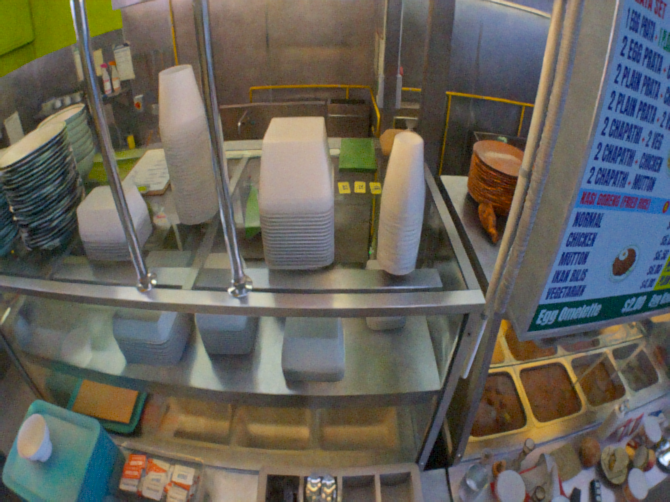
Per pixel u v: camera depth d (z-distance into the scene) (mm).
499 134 3097
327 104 2704
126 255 628
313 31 2587
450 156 3209
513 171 976
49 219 586
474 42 2654
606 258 564
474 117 3009
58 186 603
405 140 541
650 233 539
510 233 589
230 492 894
